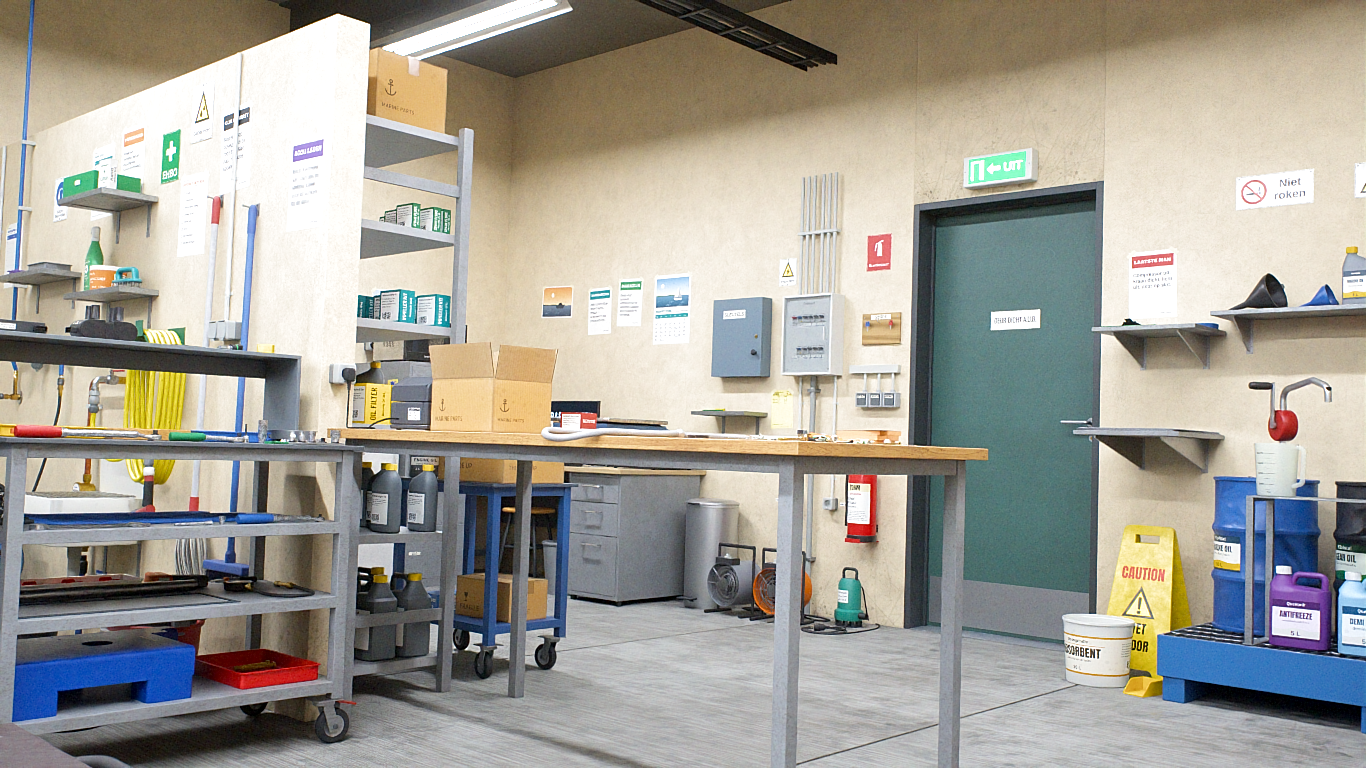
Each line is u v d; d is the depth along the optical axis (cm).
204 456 316.8
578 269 788.7
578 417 344.5
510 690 416.1
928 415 620.9
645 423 363.8
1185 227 525.7
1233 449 507.1
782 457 256.8
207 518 336.1
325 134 380.9
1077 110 562.3
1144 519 530.6
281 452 333.0
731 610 654.9
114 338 336.4
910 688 454.7
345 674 366.0
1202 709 433.9
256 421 400.2
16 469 282.9
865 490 611.7
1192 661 440.8
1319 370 486.5
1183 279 525.0
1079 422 561.9
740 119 701.7
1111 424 543.0
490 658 444.3
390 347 722.6
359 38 386.0
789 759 252.9
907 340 617.3
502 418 327.6
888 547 618.0
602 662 487.4
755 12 698.6
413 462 478.0
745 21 599.8
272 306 397.4
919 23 623.1
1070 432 571.3
